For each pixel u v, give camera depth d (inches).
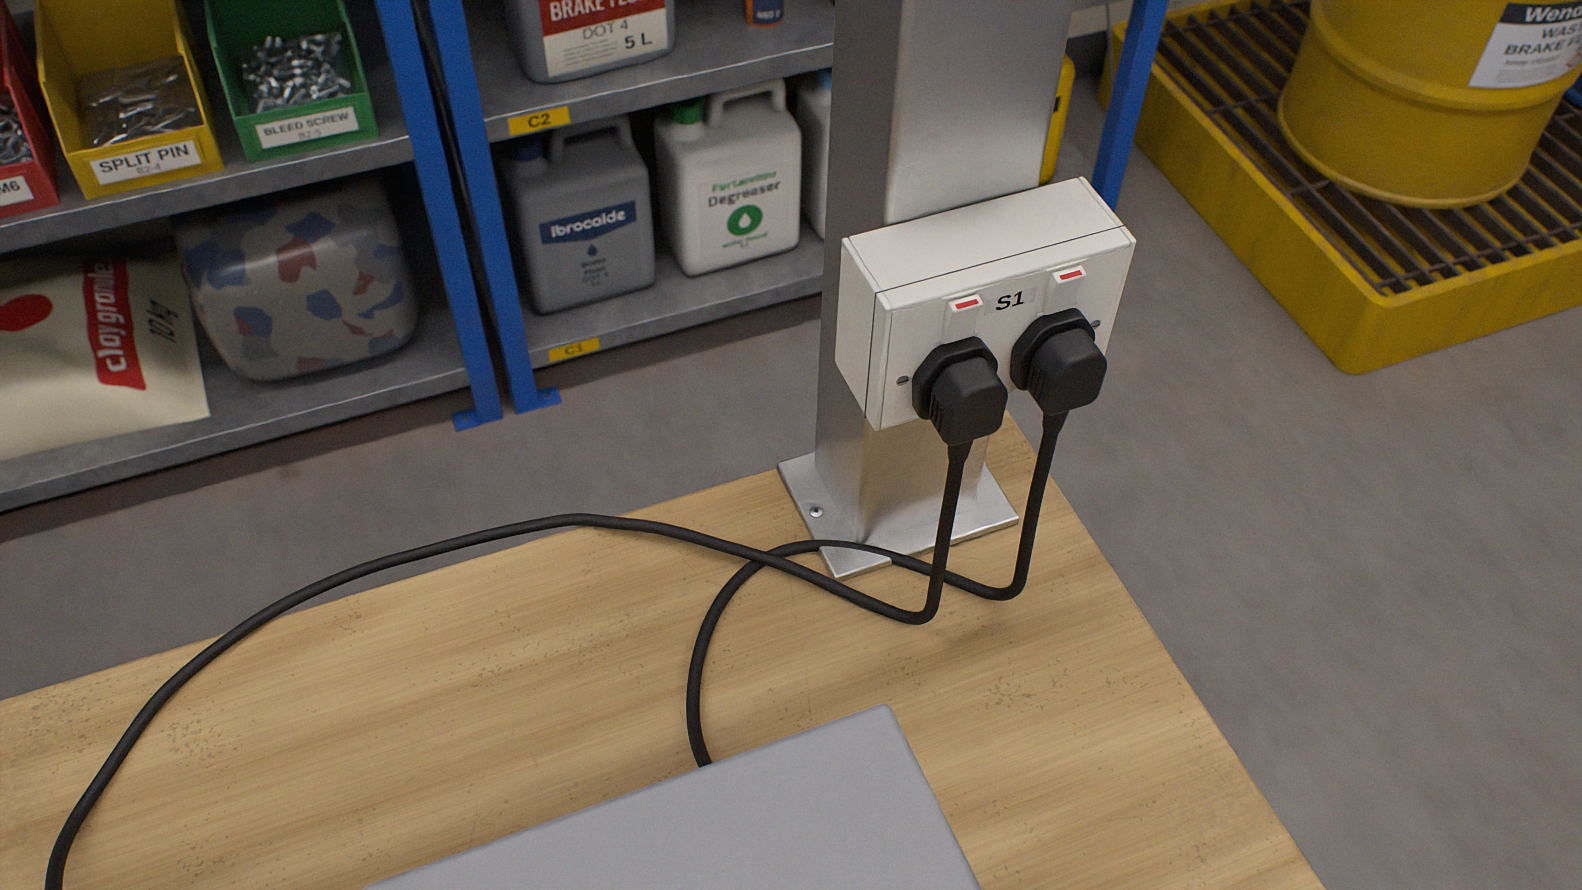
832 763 19.43
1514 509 75.58
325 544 73.09
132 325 73.39
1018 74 21.20
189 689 27.40
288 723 26.93
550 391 80.19
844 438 28.18
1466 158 80.27
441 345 76.18
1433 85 77.10
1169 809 25.98
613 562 29.52
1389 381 81.73
